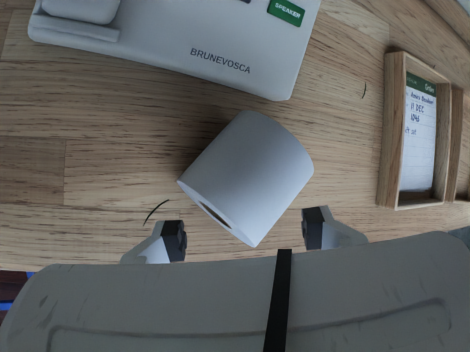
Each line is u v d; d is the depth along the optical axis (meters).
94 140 0.198
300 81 0.271
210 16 0.190
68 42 0.162
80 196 0.198
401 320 0.088
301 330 0.092
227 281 0.113
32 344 0.083
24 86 0.168
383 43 0.322
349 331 0.089
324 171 0.297
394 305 0.091
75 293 0.110
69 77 0.183
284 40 0.218
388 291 0.097
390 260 0.111
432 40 0.382
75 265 0.127
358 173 0.322
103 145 0.201
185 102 0.225
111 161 0.206
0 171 0.167
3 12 0.147
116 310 0.103
